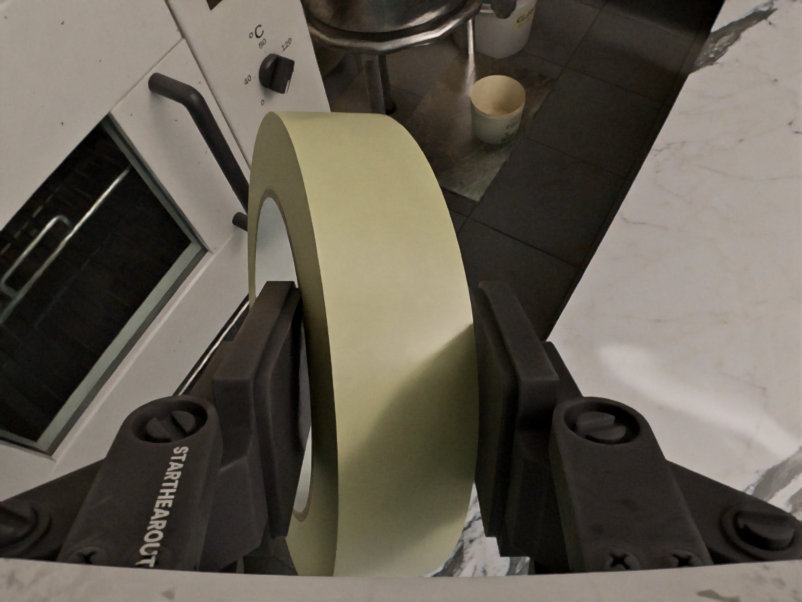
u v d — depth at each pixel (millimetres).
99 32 372
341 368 87
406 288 93
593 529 52
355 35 961
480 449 94
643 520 53
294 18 542
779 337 501
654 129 1485
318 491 106
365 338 89
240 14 479
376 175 101
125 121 429
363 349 89
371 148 107
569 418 73
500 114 1210
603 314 532
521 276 1343
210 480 63
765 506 58
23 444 502
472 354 95
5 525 55
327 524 101
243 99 535
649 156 602
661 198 578
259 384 77
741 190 572
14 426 630
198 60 467
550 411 75
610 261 554
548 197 1428
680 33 1632
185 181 520
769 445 462
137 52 408
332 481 93
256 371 78
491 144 1182
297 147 102
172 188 509
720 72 645
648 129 1487
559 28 1686
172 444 65
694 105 627
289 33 546
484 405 91
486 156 1170
